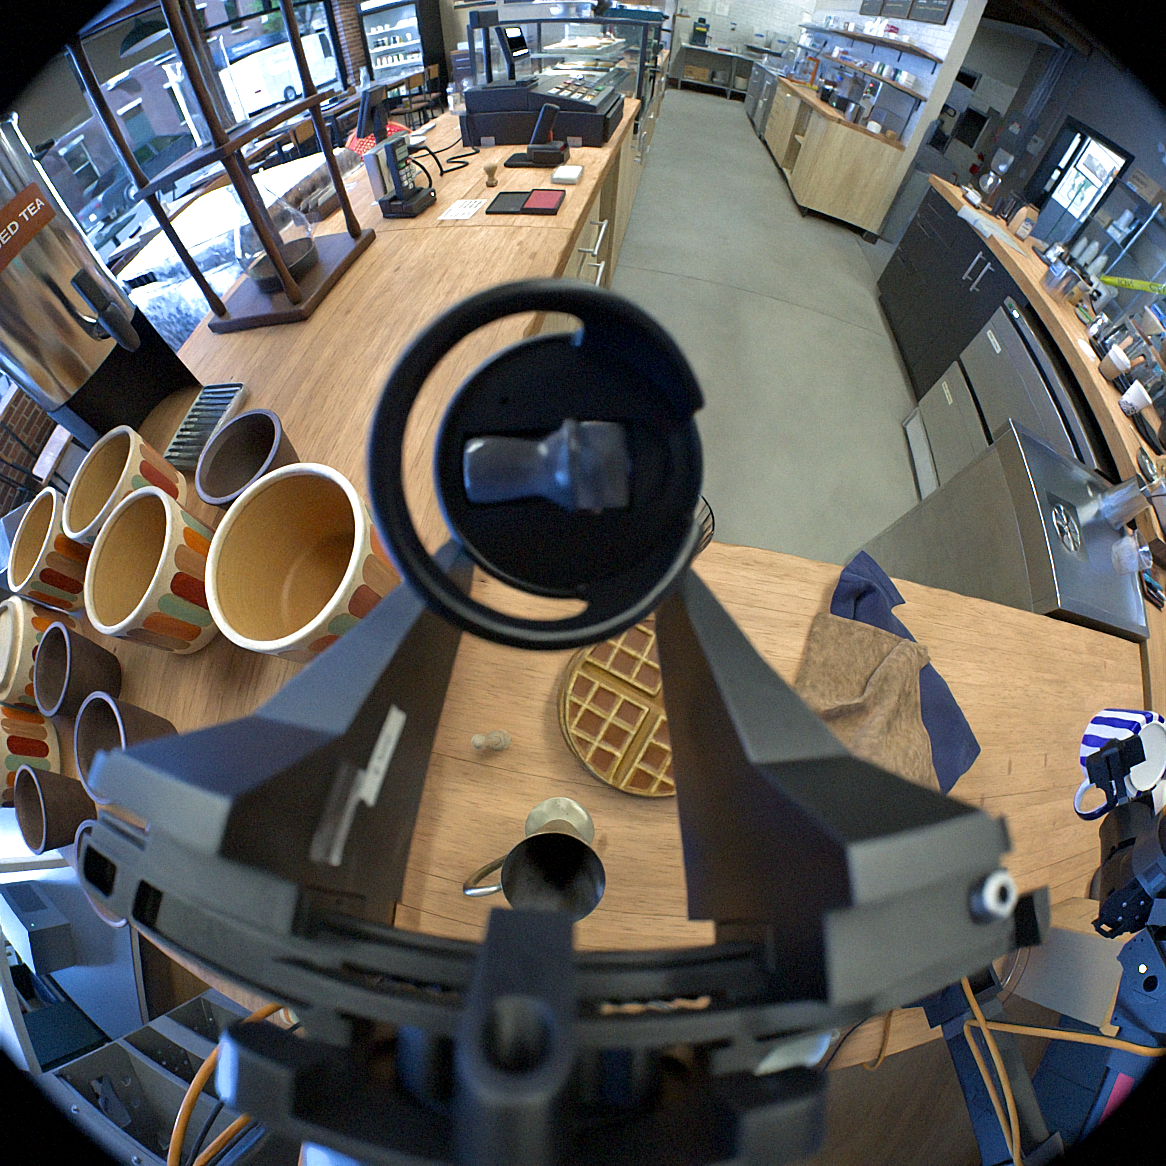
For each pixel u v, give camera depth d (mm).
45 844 192
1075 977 169
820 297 2007
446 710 429
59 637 295
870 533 1497
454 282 582
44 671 273
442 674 87
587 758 383
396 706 68
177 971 800
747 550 497
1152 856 85
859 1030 294
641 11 1585
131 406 462
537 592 88
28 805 215
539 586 89
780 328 1865
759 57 3536
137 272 653
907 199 2009
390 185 693
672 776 381
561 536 86
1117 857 122
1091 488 601
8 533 822
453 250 618
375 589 324
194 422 468
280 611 380
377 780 62
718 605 79
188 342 565
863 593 465
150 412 505
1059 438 772
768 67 2775
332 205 697
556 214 665
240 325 549
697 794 73
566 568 88
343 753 52
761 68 2735
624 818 399
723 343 1793
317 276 562
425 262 606
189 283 726
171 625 312
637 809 403
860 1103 700
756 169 2765
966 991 180
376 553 321
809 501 1528
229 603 297
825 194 2167
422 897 362
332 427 483
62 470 1547
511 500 90
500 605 467
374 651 64
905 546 991
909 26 850
